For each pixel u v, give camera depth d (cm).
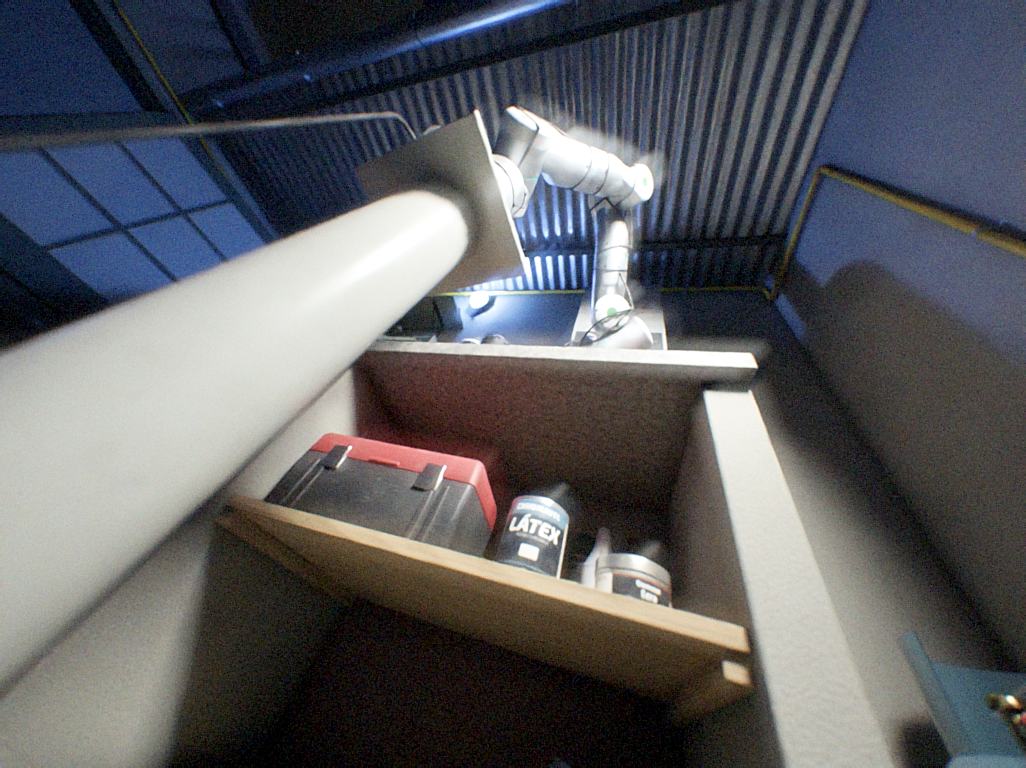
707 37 125.0
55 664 41.5
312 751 66.6
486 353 72.7
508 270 52.8
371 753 65.1
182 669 54.0
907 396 87.0
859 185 105.5
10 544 12.7
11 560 12.7
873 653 65.3
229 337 20.0
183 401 17.6
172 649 52.6
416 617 82.4
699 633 34.6
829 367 120.6
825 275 126.3
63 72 250.4
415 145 44.6
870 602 71.4
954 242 76.8
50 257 141.1
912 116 90.5
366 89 162.3
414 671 74.1
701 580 53.1
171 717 52.9
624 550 87.2
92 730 44.8
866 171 107.2
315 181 210.2
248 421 20.6
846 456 98.1
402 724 67.6
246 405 20.3
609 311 89.6
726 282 187.0
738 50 124.2
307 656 76.4
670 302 185.1
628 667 51.7
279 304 22.9
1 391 14.0
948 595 70.3
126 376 16.3
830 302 122.2
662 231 177.2
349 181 204.5
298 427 71.1
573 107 150.3
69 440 14.3
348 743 66.7
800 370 128.6
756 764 30.8
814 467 97.0
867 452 98.1
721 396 57.4
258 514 55.5
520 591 41.3
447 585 50.3
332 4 282.7
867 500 87.6
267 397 21.5
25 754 39.7
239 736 63.0
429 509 55.0
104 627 45.3
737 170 150.5
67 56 241.2
